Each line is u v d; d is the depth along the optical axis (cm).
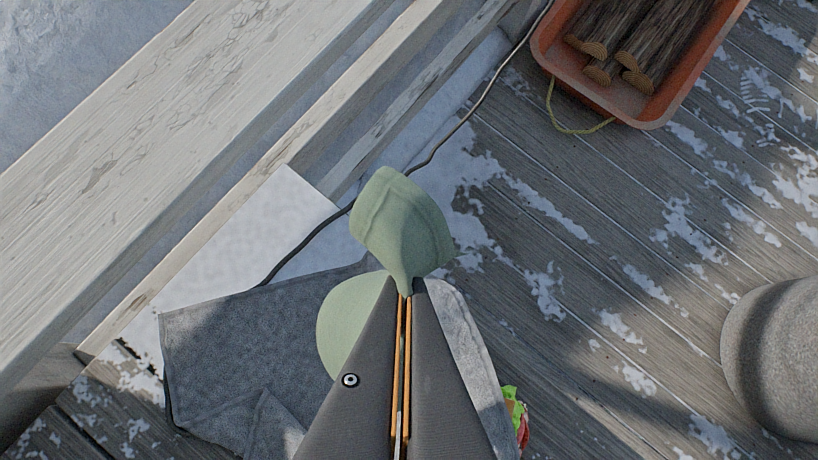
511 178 151.2
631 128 157.0
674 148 156.2
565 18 159.5
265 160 82.8
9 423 59.3
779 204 153.8
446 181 149.9
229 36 55.2
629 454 61.0
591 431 61.4
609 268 146.5
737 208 152.9
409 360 14.7
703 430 137.7
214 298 62.5
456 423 13.0
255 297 62.0
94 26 93.5
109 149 51.6
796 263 149.9
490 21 128.6
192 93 53.4
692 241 149.7
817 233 152.3
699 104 160.1
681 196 152.8
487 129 154.3
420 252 17.0
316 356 61.0
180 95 53.3
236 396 59.2
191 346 60.4
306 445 12.3
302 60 55.0
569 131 152.2
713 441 137.2
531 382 62.3
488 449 12.5
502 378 62.2
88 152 51.4
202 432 57.0
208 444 58.8
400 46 89.0
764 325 128.6
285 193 66.0
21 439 57.9
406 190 17.1
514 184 150.8
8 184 50.3
